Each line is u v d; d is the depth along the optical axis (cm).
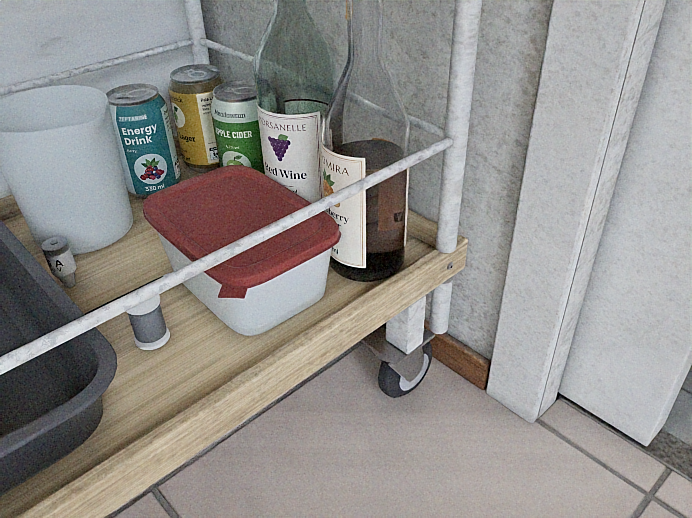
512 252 54.9
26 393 45.1
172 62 76.3
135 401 44.5
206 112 67.5
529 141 48.5
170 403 44.2
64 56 67.1
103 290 55.0
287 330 50.1
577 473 58.6
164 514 56.3
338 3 59.5
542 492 57.1
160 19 72.8
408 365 62.3
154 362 47.6
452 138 48.3
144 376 46.4
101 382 38.1
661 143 46.0
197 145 69.6
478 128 53.3
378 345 59.4
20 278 50.2
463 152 49.1
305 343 46.1
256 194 54.2
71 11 65.6
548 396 63.1
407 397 66.8
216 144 65.8
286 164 55.6
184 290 54.7
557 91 44.8
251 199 53.5
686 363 53.6
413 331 57.0
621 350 57.0
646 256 50.9
